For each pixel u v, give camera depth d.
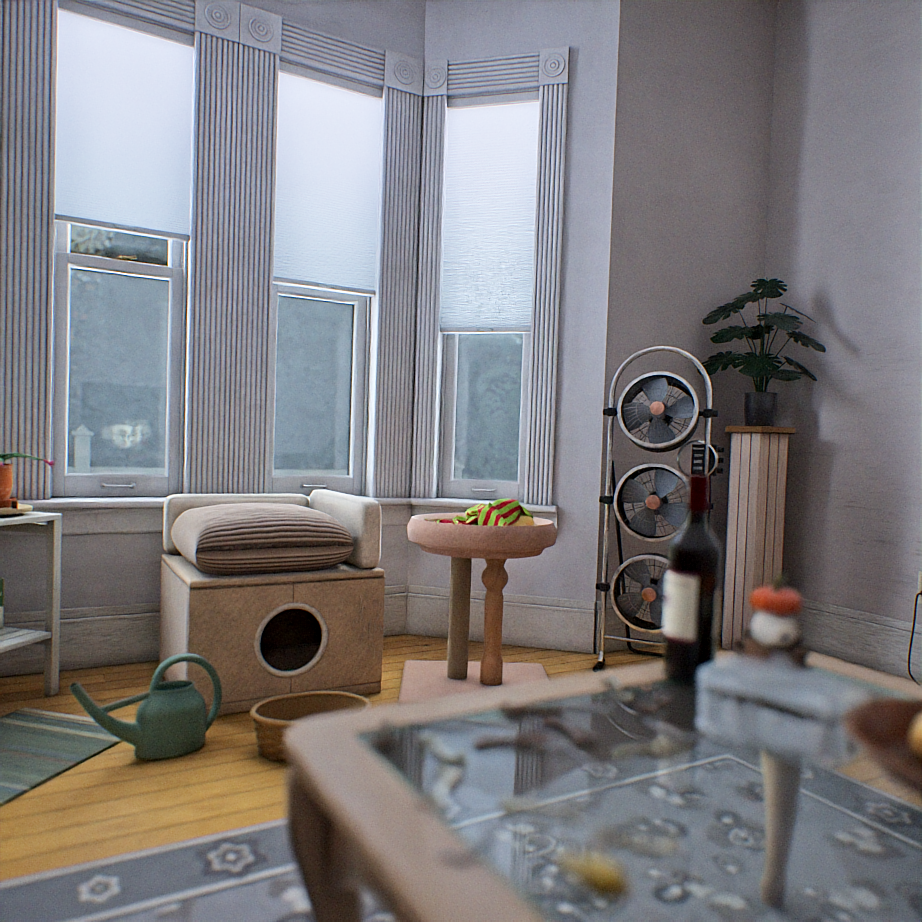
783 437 2.879
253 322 2.669
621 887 0.541
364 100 2.875
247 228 2.642
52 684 2.188
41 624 2.382
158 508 2.534
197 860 1.354
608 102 2.784
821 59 3.001
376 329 2.912
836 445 2.922
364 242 2.895
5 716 2.004
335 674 2.235
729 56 3.058
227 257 2.615
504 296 2.924
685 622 1.065
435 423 2.978
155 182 2.524
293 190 2.754
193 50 2.554
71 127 2.389
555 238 2.828
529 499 2.879
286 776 0.850
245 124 2.623
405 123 2.925
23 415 2.331
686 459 3.043
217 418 2.622
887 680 1.118
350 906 0.839
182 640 2.092
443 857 0.599
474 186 2.943
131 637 2.518
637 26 2.811
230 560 2.070
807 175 3.049
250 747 1.873
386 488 2.955
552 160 2.824
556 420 2.864
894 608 2.716
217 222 2.593
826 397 2.962
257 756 1.821
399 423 2.974
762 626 0.997
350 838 0.665
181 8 2.504
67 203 2.398
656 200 2.898
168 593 2.325
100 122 2.424
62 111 2.370
